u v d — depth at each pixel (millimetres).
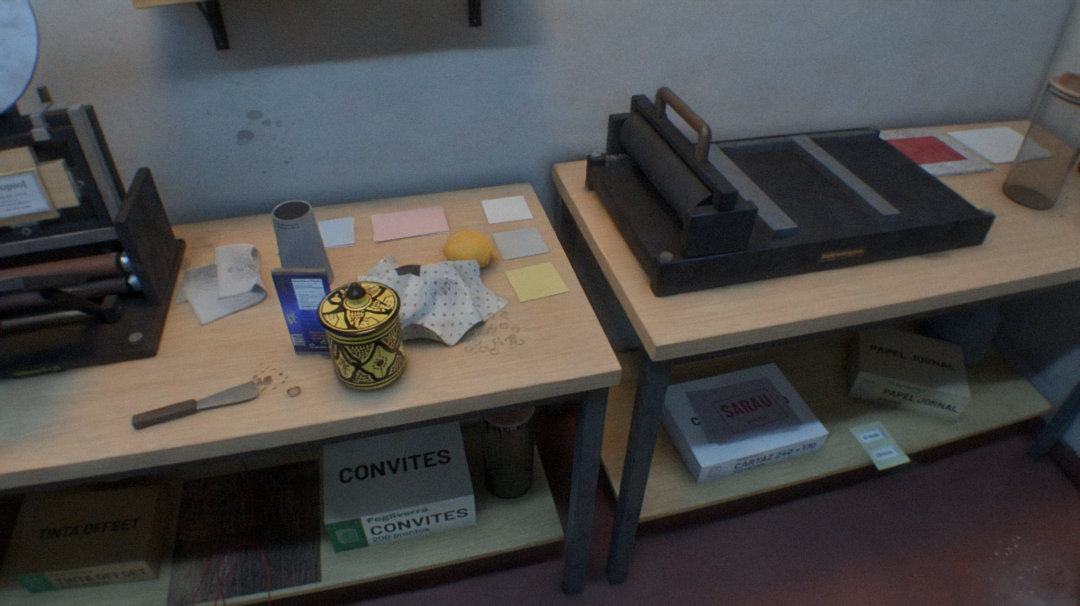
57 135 939
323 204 1423
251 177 1342
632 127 1261
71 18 1062
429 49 1268
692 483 1564
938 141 1579
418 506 1376
